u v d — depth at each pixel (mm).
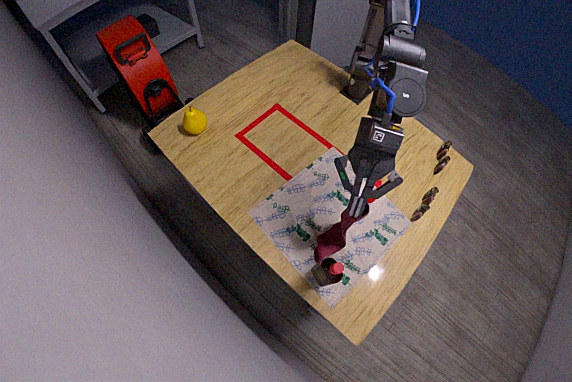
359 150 417
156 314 383
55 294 200
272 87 850
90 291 265
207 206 1325
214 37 2213
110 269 366
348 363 1124
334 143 756
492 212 1516
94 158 880
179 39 1882
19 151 322
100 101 1843
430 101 1944
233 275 1316
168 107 1813
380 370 1103
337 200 675
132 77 1172
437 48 2321
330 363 1124
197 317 547
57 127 649
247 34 2238
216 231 1420
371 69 715
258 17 2385
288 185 690
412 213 665
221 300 944
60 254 262
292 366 863
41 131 487
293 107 812
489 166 1686
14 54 605
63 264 253
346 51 1795
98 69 1699
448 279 1319
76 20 2511
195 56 2082
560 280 1255
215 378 347
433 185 706
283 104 817
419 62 351
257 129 769
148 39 1162
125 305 318
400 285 579
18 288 156
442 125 1835
